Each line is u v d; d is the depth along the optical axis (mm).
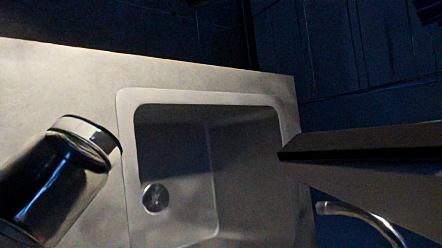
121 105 617
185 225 992
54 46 553
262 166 978
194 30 2088
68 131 462
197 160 1056
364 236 1402
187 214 1002
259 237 978
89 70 587
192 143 1051
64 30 1538
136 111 740
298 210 950
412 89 1741
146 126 947
